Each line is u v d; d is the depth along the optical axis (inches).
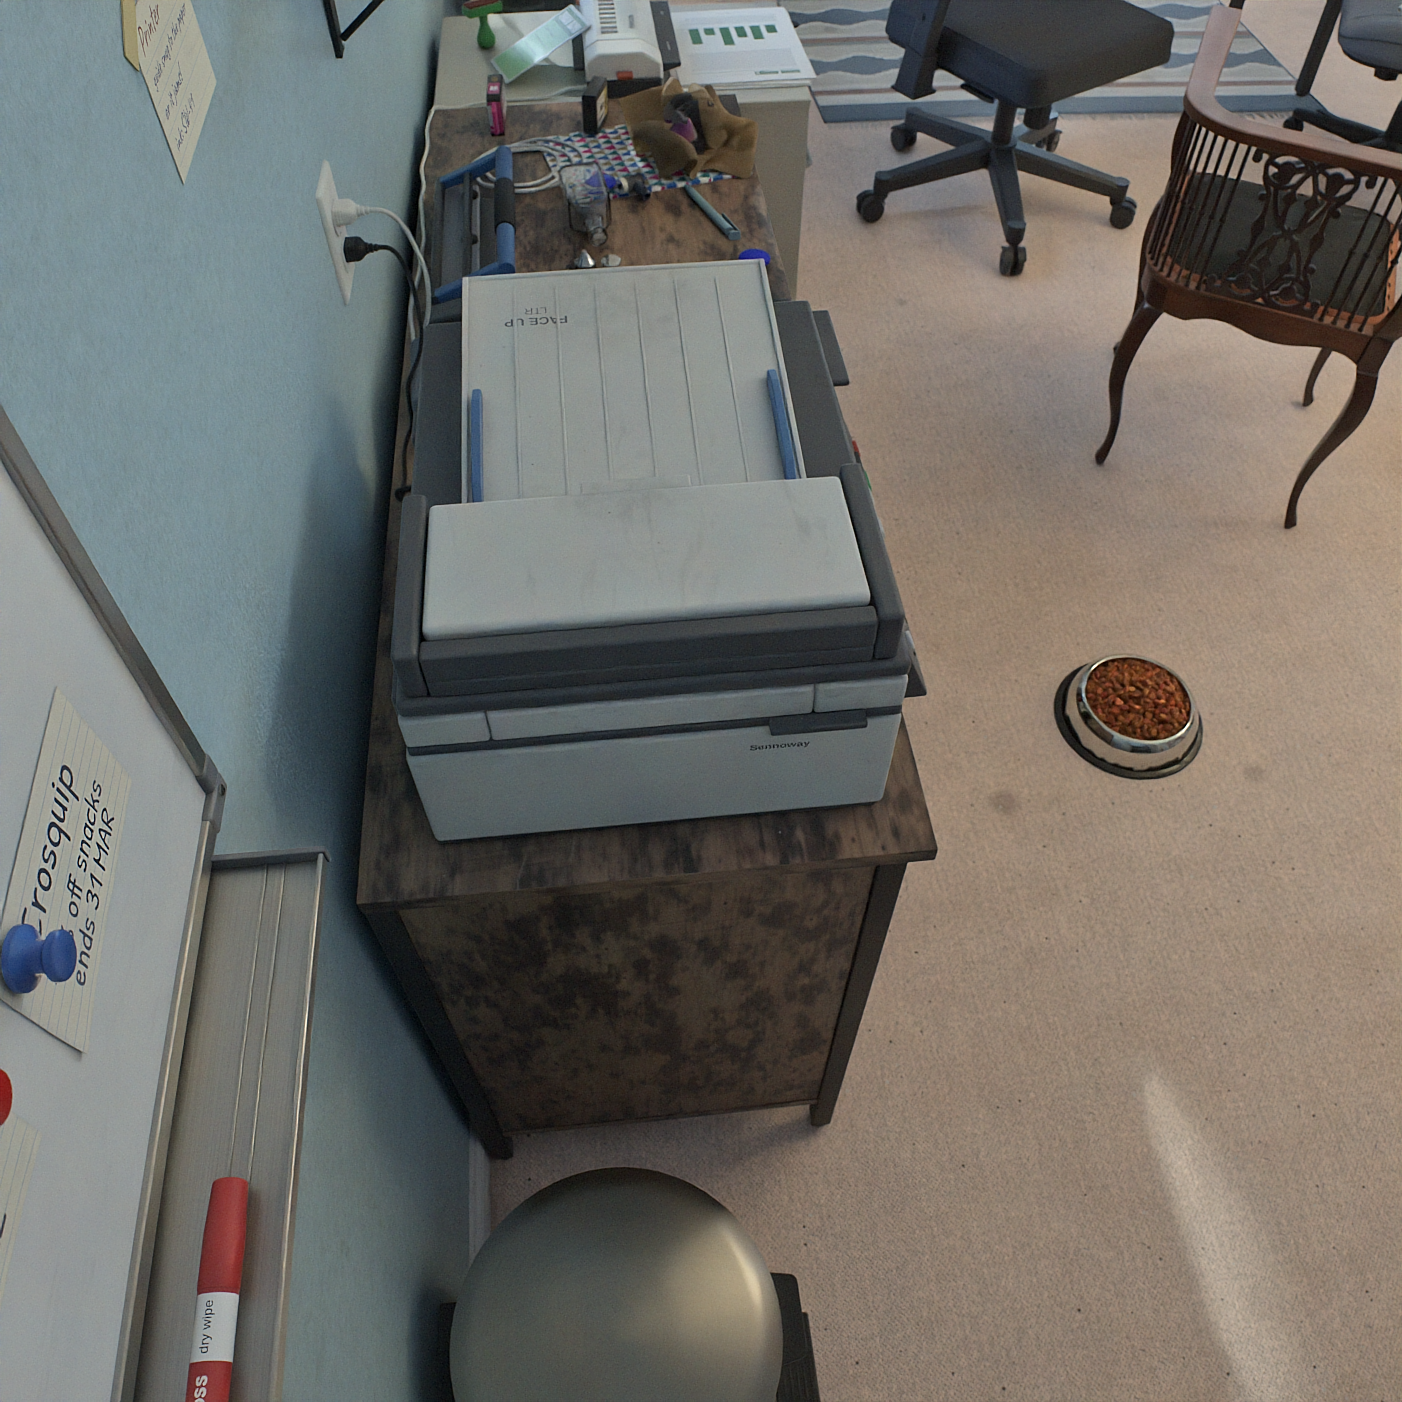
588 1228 39.84
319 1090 31.76
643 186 58.98
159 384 24.41
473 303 37.15
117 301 22.46
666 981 42.47
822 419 37.01
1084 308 103.44
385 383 50.55
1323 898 67.17
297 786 32.40
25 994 15.98
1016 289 105.16
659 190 60.00
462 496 33.10
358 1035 36.58
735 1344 37.71
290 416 34.71
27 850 16.43
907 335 100.62
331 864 35.27
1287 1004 63.15
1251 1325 53.22
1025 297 104.39
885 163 119.22
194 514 25.99
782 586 29.99
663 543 30.92
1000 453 91.13
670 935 39.42
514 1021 43.97
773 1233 55.98
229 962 22.35
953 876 68.12
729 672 30.66
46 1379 15.38
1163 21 98.10
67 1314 16.17
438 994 41.29
